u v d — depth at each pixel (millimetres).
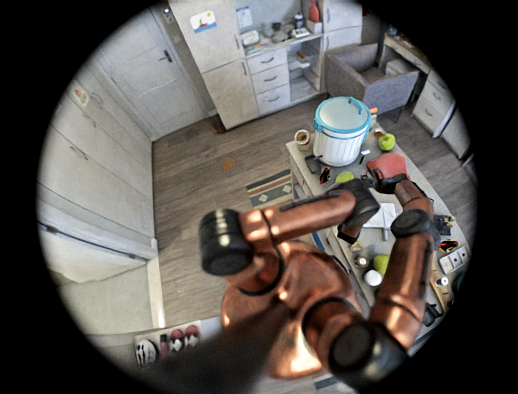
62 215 1133
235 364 83
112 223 1614
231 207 2165
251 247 374
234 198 2209
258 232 372
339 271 478
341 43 2024
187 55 2139
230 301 497
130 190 2040
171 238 2142
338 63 1838
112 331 1782
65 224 1150
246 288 457
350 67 1798
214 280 1844
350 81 1777
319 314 398
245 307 474
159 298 1857
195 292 1826
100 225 1471
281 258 506
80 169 1437
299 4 1947
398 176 654
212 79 2009
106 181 1713
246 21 1996
